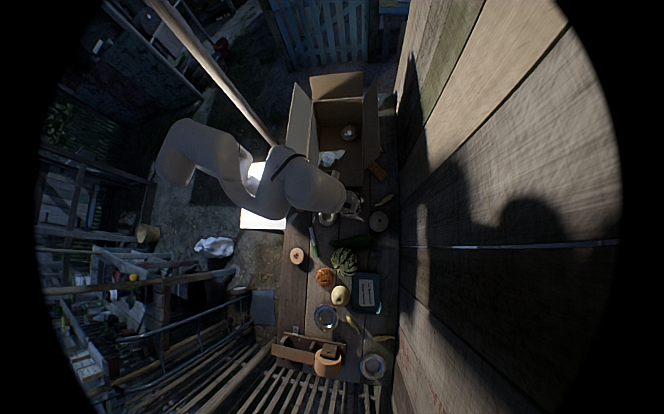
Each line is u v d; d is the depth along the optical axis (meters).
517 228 0.158
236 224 1.841
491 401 0.144
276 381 1.090
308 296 0.747
